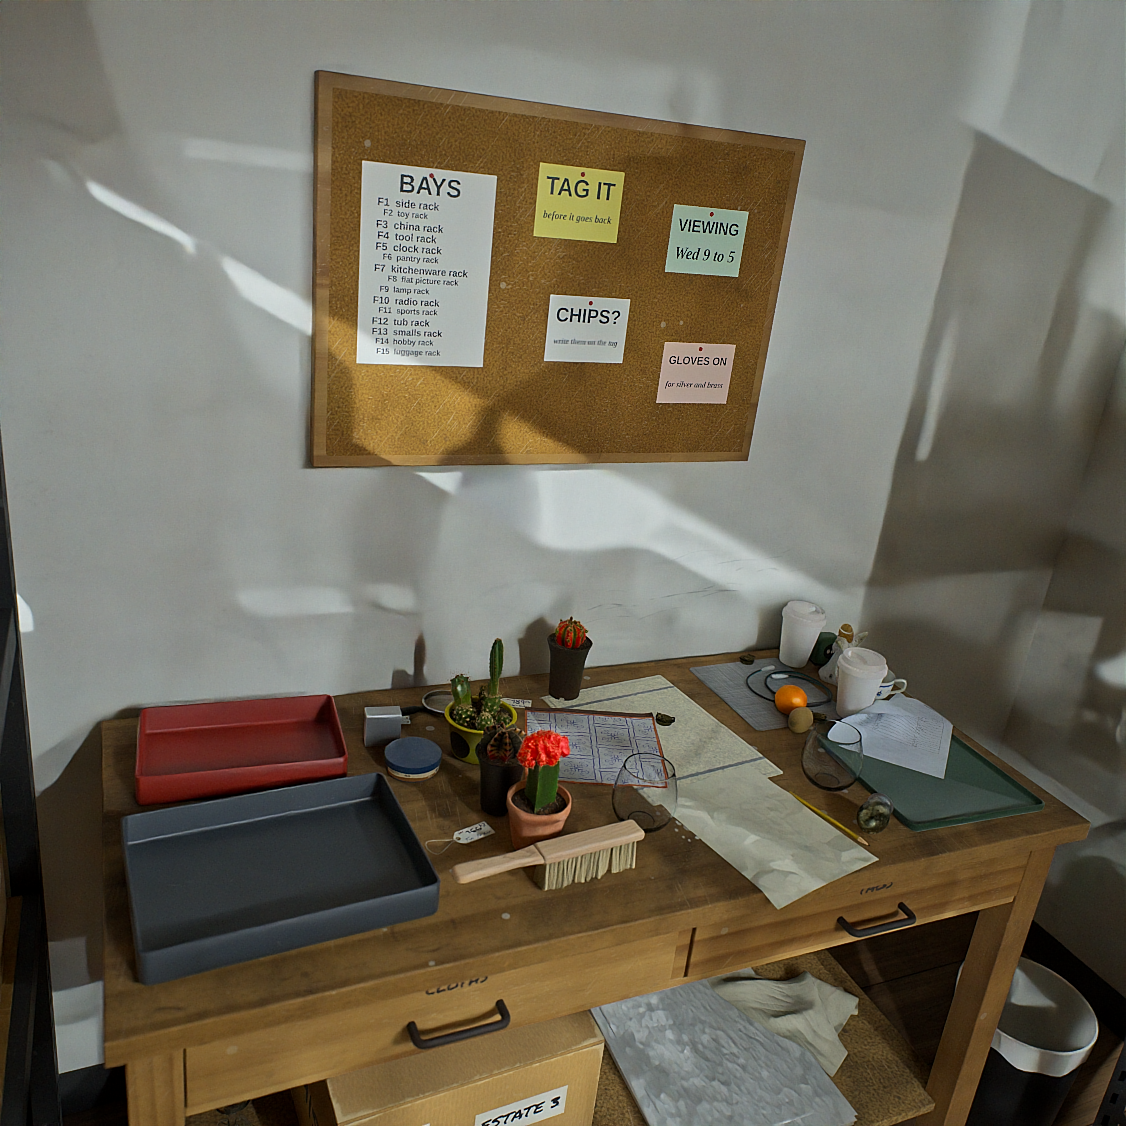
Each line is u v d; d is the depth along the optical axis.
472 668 1.919
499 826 1.493
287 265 1.519
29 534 1.517
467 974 1.247
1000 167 1.973
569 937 1.295
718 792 1.635
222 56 1.387
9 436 1.457
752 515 2.051
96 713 1.660
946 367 2.109
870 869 1.495
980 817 1.639
